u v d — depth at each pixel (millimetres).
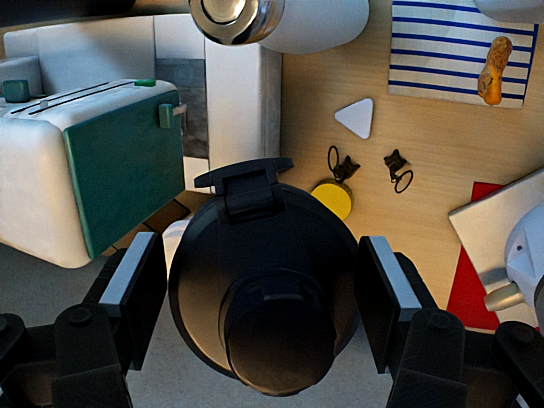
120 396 56
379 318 98
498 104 360
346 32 287
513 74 342
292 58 418
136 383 455
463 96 370
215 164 424
